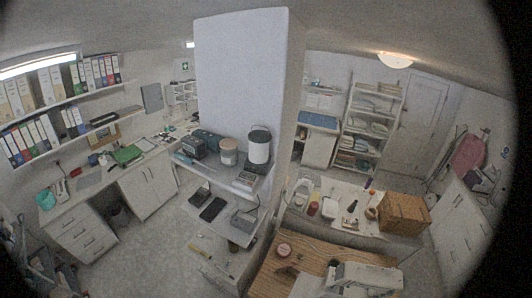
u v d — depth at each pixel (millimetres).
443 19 155
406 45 512
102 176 1213
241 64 528
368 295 441
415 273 774
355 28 505
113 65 1237
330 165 2721
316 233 1000
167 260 1242
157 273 1086
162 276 1070
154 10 367
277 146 588
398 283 347
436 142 1775
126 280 919
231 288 779
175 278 1081
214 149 645
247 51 499
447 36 213
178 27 679
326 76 2546
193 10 429
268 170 563
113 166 1371
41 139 708
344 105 2563
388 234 743
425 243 1026
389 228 743
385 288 365
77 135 1031
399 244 660
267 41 455
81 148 1251
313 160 2622
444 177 1486
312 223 970
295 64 578
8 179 472
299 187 1002
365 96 2315
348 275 473
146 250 1291
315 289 591
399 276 375
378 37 547
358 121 2293
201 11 450
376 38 578
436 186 1629
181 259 1283
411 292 617
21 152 537
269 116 552
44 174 849
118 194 1737
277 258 815
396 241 674
